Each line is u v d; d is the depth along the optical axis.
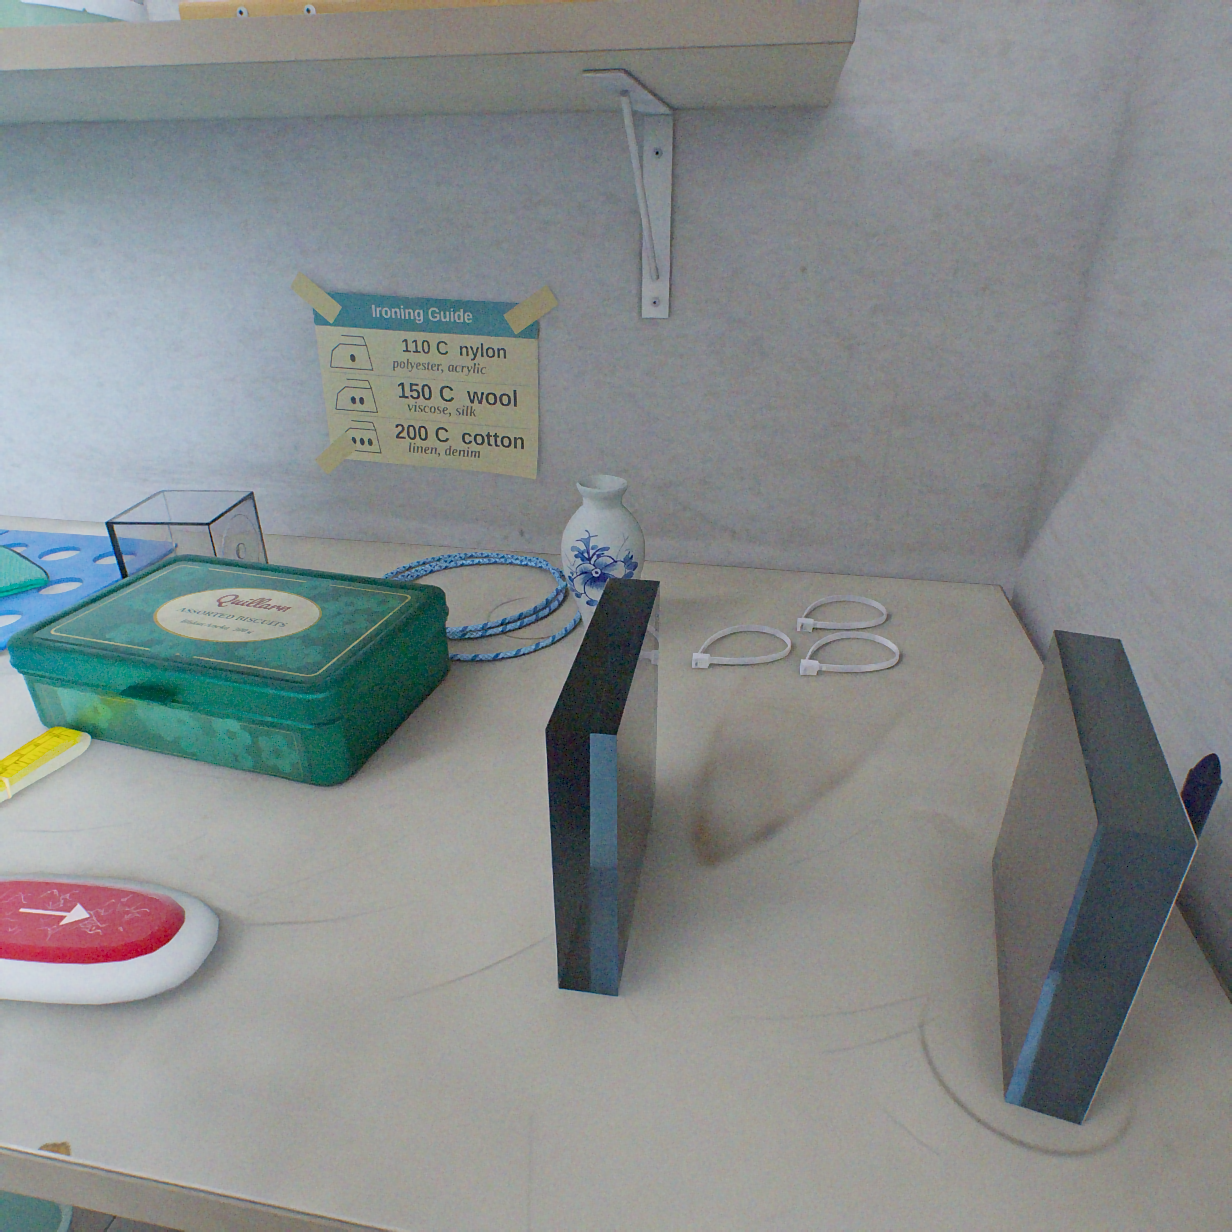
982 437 0.650
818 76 0.436
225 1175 0.268
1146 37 0.522
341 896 0.377
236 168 0.663
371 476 0.765
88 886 0.351
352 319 0.698
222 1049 0.308
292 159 0.653
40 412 0.800
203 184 0.674
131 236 0.705
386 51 0.376
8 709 0.517
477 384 0.703
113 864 0.395
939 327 0.621
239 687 0.426
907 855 0.400
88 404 0.786
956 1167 0.270
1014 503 0.669
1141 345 0.493
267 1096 0.292
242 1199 0.263
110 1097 0.292
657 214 0.618
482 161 0.628
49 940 0.325
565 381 0.692
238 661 0.448
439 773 0.458
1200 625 0.403
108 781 0.452
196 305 0.722
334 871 0.391
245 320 0.719
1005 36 0.537
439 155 0.631
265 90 0.484
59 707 0.478
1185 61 0.466
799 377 0.656
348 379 0.723
